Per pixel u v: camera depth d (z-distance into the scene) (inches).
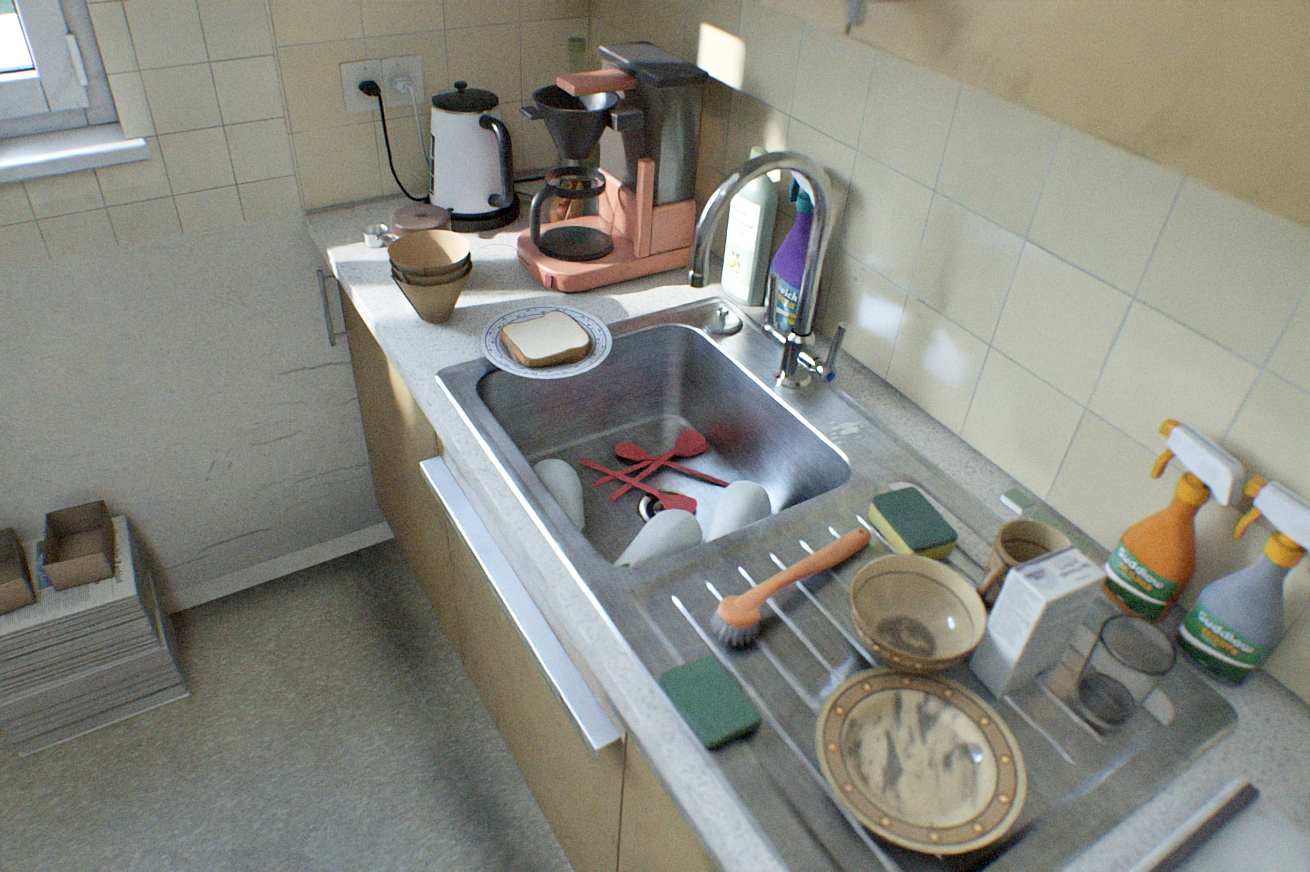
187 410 69.37
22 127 56.07
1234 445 35.22
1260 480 32.94
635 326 55.18
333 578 83.84
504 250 62.29
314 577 83.78
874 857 29.80
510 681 57.07
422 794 67.42
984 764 32.27
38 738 66.81
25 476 65.16
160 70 55.44
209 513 75.63
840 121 49.17
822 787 31.77
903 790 31.54
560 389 53.85
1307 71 18.42
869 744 32.96
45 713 65.88
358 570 84.82
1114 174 36.37
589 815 49.96
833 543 40.55
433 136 61.73
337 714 72.39
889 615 37.79
